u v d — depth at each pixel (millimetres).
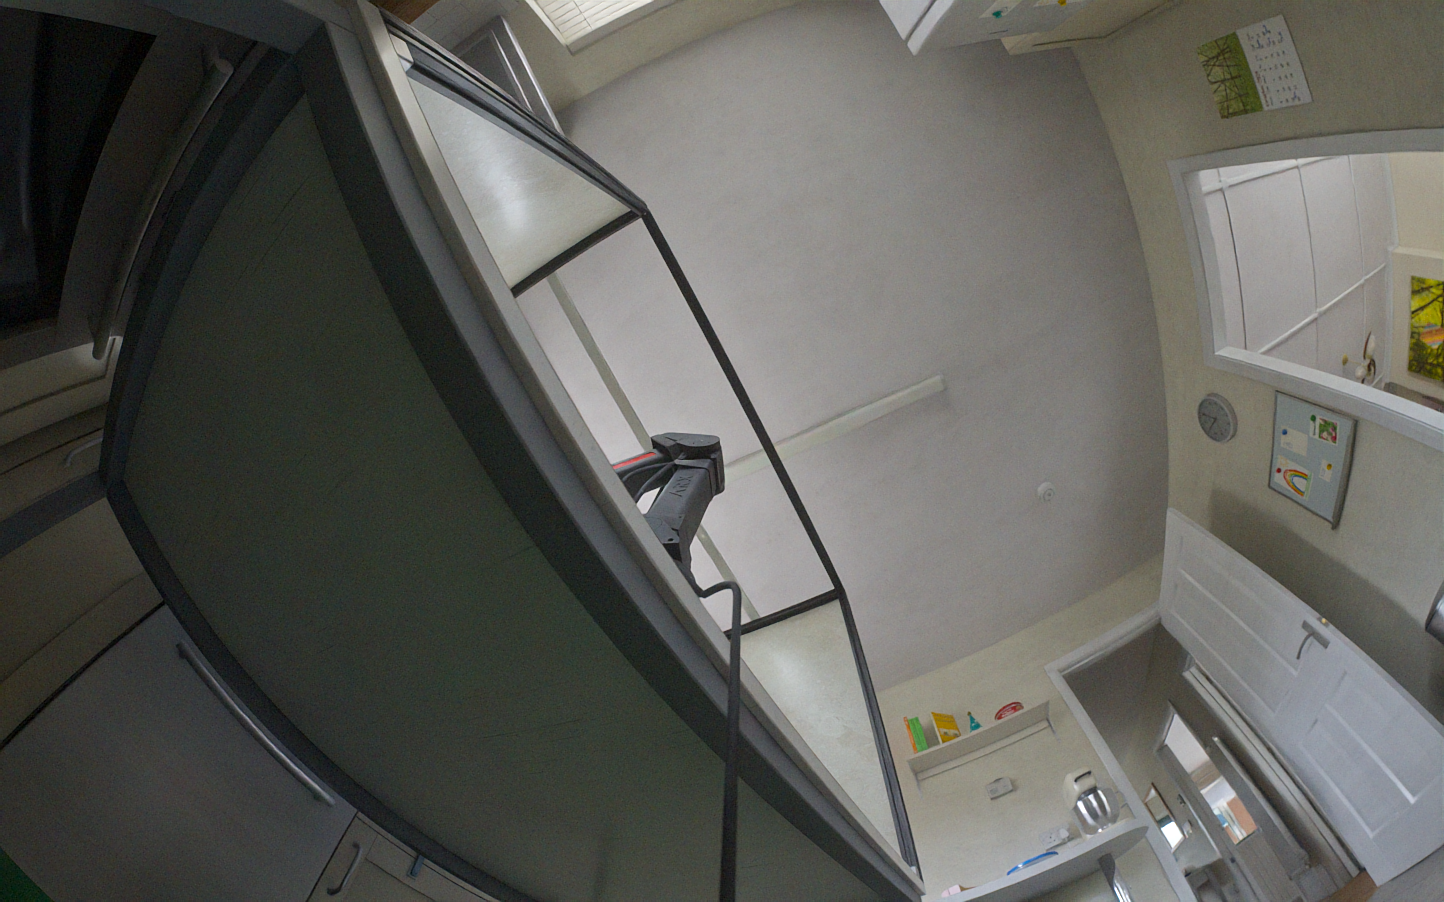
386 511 297
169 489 302
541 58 1086
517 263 1042
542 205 786
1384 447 593
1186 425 1776
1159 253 1507
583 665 347
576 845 505
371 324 244
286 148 188
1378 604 636
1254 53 501
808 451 2040
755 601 2350
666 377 1925
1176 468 1964
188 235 180
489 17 770
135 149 128
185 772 308
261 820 397
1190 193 1155
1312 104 419
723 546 2227
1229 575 1295
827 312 1814
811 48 1386
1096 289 1707
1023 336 1816
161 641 371
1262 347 1714
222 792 356
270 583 340
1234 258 1542
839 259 1732
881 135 1526
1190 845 1971
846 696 1201
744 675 360
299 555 321
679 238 1710
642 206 1072
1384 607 604
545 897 653
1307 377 917
